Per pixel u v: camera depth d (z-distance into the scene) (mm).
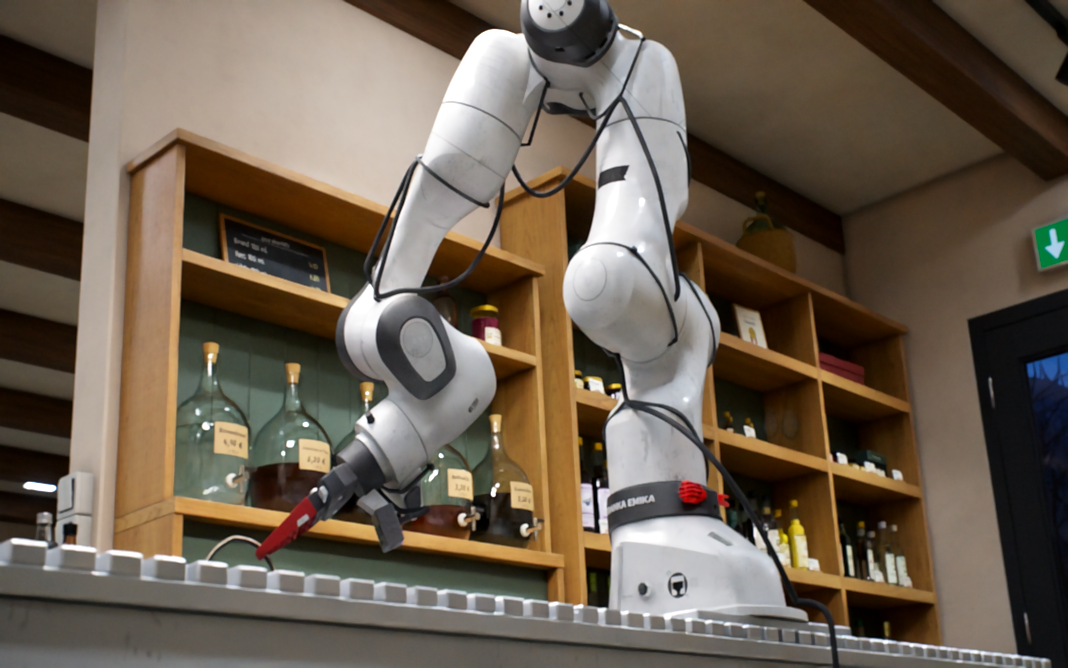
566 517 3522
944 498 5040
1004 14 4219
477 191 1609
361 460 1545
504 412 3651
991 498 4909
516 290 3707
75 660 757
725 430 4123
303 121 3436
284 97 3406
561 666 1062
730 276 4556
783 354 4760
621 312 1410
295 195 3138
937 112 4797
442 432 1581
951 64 4149
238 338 3099
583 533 3500
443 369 1562
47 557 766
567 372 3618
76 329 6274
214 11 3299
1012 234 5042
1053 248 4874
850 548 4643
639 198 1491
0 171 4810
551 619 1052
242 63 3327
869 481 4743
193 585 814
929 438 5129
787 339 4760
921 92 4655
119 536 2735
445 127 1595
